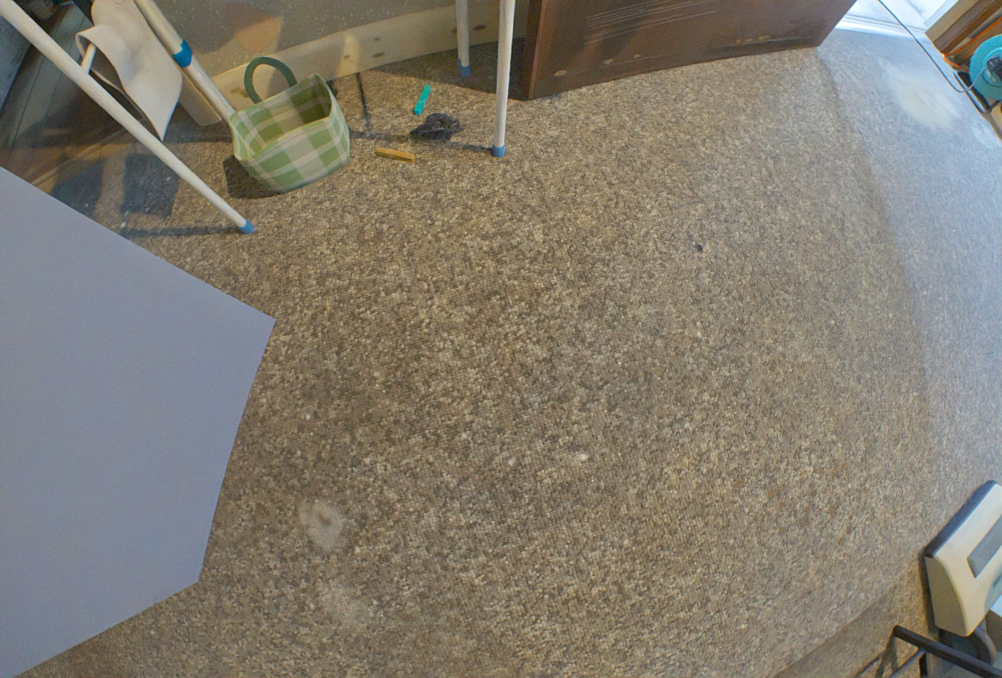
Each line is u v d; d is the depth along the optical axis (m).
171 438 0.370
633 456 0.528
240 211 0.590
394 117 0.642
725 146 0.663
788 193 0.648
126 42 0.267
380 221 0.593
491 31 0.671
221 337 0.430
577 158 0.634
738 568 0.491
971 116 0.818
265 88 0.616
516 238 0.594
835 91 0.744
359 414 0.526
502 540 0.496
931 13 0.918
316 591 0.464
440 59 0.681
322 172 0.588
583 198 0.616
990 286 0.644
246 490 0.491
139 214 0.585
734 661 0.454
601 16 0.509
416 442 0.521
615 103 0.670
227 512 0.481
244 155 0.516
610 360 0.558
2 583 0.163
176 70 0.384
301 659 0.436
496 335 0.559
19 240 0.165
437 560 0.485
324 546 0.481
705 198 0.630
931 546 0.479
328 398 0.529
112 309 0.261
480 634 0.462
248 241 0.578
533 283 0.579
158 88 0.344
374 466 0.511
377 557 0.482
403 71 0.670
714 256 0.604
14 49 0.663
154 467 0.346
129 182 0.601
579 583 0.484
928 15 0.934
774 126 0.689
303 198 0.599
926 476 0.528
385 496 0.502
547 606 0.475
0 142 0.631
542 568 0.488
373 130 0.634
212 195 0.467
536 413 0.537
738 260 0.605
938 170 0.719
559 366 0.553
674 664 0.454
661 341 0.567
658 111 0.672
